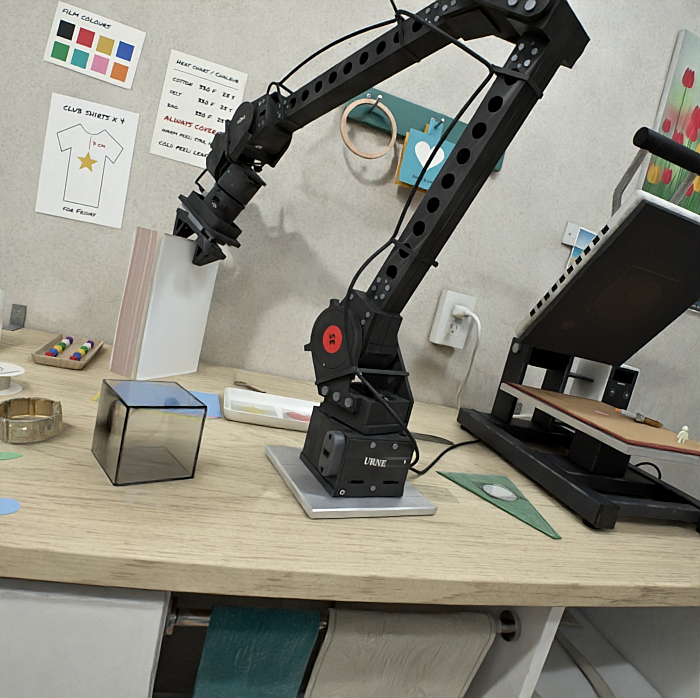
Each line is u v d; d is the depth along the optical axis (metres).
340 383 0.515
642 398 1.277
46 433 0.459
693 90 1.114
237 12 0.857
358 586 0.390
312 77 0.913
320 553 0.402
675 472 1.366
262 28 0.873
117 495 0.408
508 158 1.047
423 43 0.520
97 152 0.842
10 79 0.785
